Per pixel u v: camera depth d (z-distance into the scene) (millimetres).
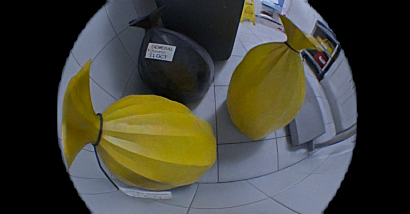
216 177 339
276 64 141
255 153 366
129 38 222
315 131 290
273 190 165
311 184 81
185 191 239
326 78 382
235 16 258
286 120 205
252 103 212
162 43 189
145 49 185
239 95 247
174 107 176
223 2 190
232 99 289
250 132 305
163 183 108
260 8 1299
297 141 299
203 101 467
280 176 246
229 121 425
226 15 259
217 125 421
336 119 297
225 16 265
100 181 91
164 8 120
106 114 75
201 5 210
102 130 60
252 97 203
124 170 77
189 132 150
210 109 450
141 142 94
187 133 145
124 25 150
